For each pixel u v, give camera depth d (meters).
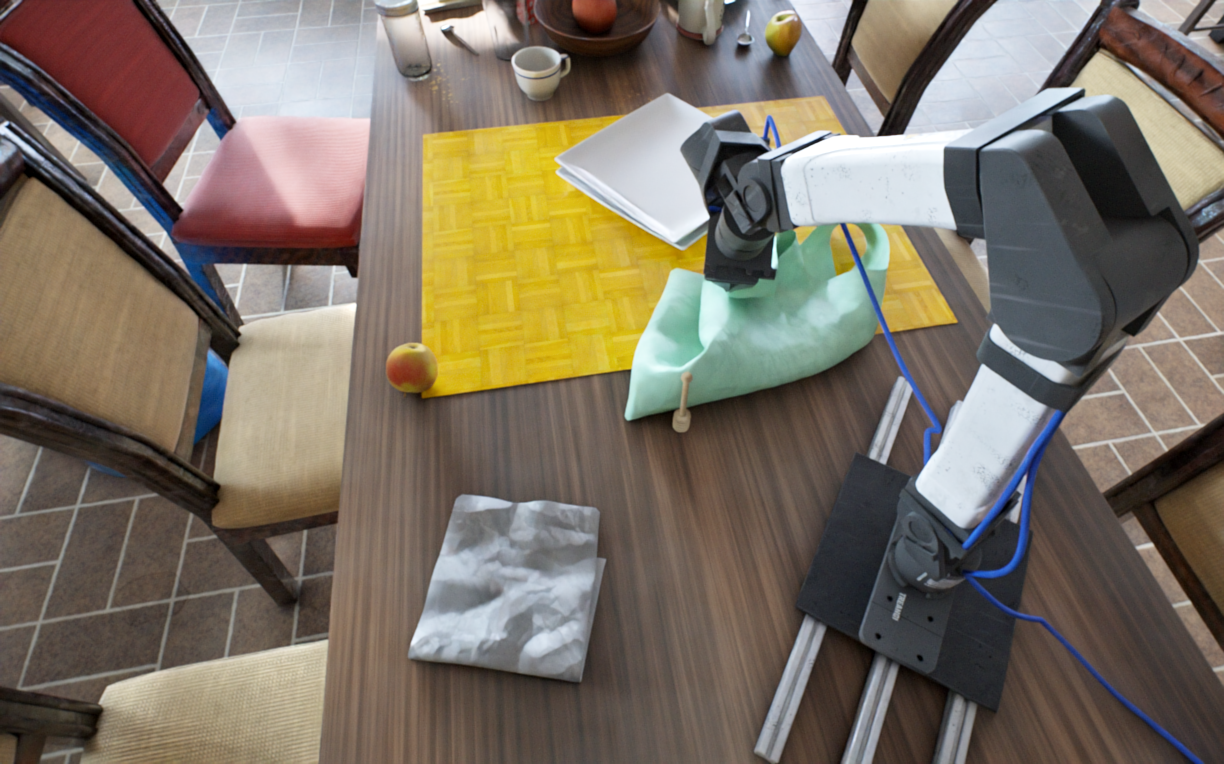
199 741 0.823
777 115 1.120
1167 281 0.346
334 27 2.700
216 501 1.007
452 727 0.588
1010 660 0.626
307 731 0.829
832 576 0.644
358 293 0.879
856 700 0.605
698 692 0.607
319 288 1.885
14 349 0.750
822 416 0.779
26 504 1.499
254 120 1.554
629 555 0.680
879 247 0.898
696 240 0.905
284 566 1.313
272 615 1.367
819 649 0.630
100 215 0.927
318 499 1.020
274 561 1.252
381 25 1.271
